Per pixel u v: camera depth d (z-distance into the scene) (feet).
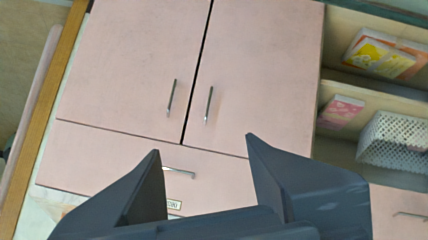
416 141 5.235
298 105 4.607
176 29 4.806
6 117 11.319
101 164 4.214
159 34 4.767
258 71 4.707
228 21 4.898
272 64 4.752
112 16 4.801
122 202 0.460
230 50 4.769
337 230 0.378
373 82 6.348
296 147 4.441
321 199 0.404
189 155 4.320
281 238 0.347
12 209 5.288
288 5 5.047
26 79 9.155
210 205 4.165
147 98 4.493
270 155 0.529
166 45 4.726
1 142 13.279
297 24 4.964
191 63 4.674
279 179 0.450
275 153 0.533
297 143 4.457
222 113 4.504
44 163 4.167
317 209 0.405
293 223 0.353
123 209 0.441
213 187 4.228
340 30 5.578
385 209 4.286
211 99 4.548
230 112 4.515
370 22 5.329
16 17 7.177
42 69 6.629
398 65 5.651
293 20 4.978
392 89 6.336
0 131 12.392
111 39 4.698
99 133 4.321
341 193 0.403
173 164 4.275
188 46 4.743
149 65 4.626
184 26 4.828
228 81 4.636
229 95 4.580
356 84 6.310
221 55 4.738
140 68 4.605
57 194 4.065
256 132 4.462
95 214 0.439
